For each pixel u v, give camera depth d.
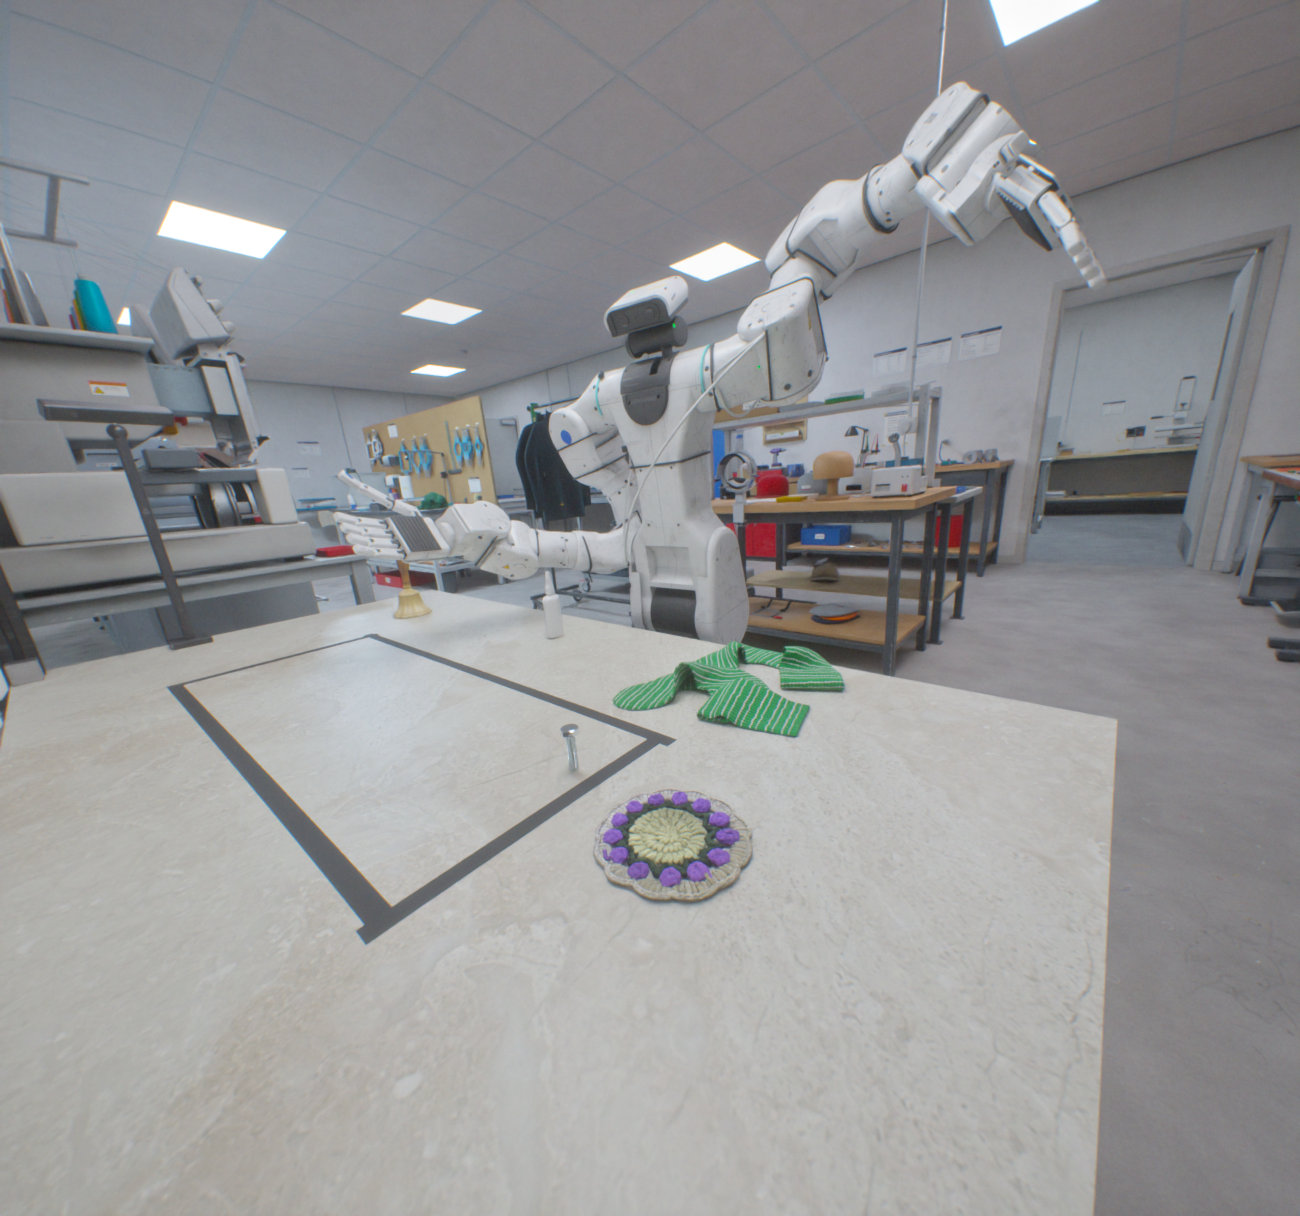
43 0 1.793
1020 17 2.220
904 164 0.741
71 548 1.076
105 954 0.345
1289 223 3.333
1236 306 3.943
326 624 1.172
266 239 3.538
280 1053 0.274
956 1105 0.231
